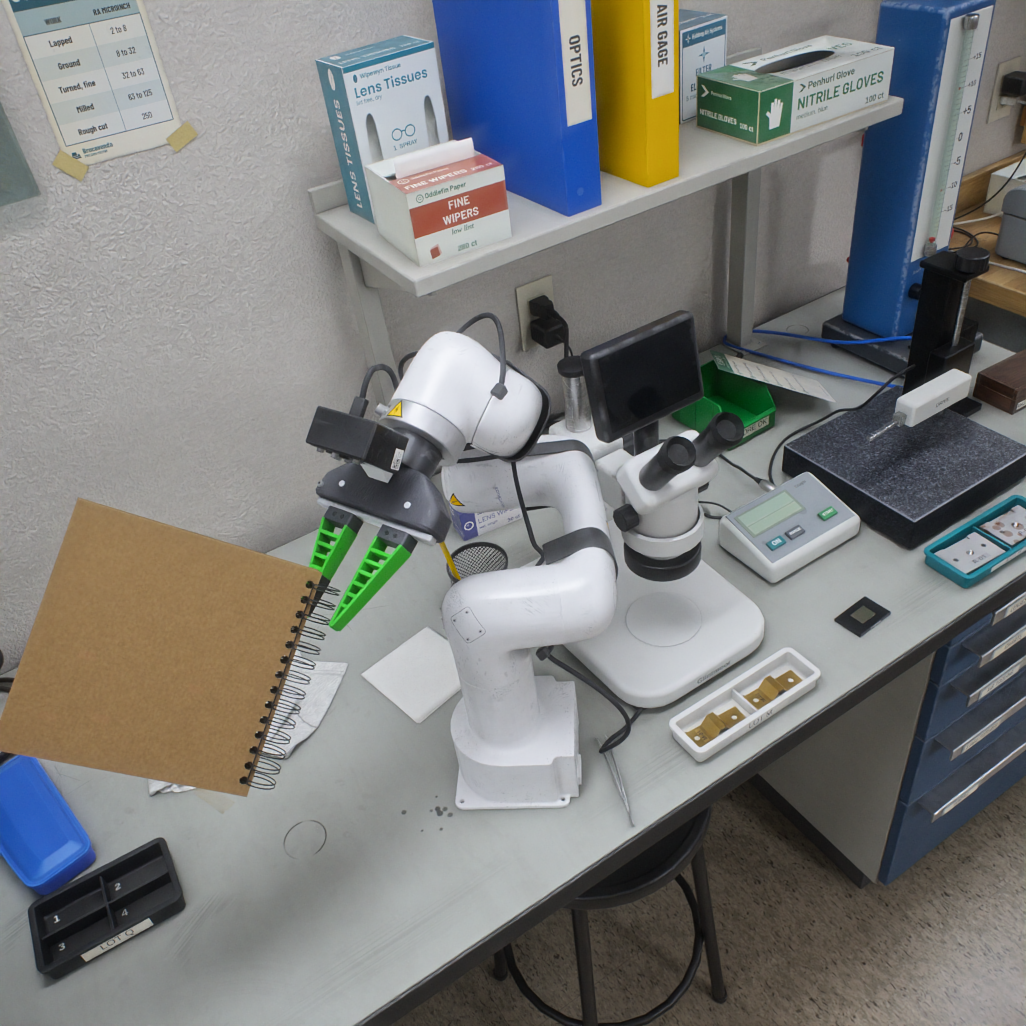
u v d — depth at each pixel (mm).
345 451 726
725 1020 1645
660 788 1030
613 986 1713
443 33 1154
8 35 972
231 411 1321
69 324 1146
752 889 1824
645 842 1004
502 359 809
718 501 1399
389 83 1075
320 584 785
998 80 1858
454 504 1047
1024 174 1892
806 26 1535
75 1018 909
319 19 1127
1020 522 1264
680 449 927
